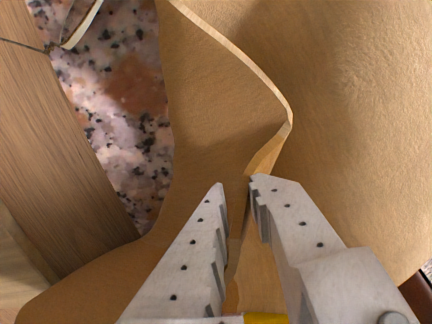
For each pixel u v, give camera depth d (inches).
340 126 4.56
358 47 3.77
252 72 4.02
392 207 5.13
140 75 5.79
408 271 6.25
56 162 6.63
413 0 3.29
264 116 4.76
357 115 4.28
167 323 2.29
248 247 8.33
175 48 3.94
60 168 6.72
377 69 3.81
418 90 3.90
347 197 5.27
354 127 4.42
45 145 6.36
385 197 5.03
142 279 4.92
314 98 4.59
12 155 6.36
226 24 4.68
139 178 7.06
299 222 3.38
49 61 5.41
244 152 5.37
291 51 4.51
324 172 5.26
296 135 5.36
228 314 10.68
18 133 6.10
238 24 4.65
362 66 3.86
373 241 5.62
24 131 6.10
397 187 4.91
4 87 5.50
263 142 5.10
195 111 5.07
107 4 4.96
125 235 8.06
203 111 5.02
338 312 1.98
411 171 4.74
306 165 5.52
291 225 3.36
